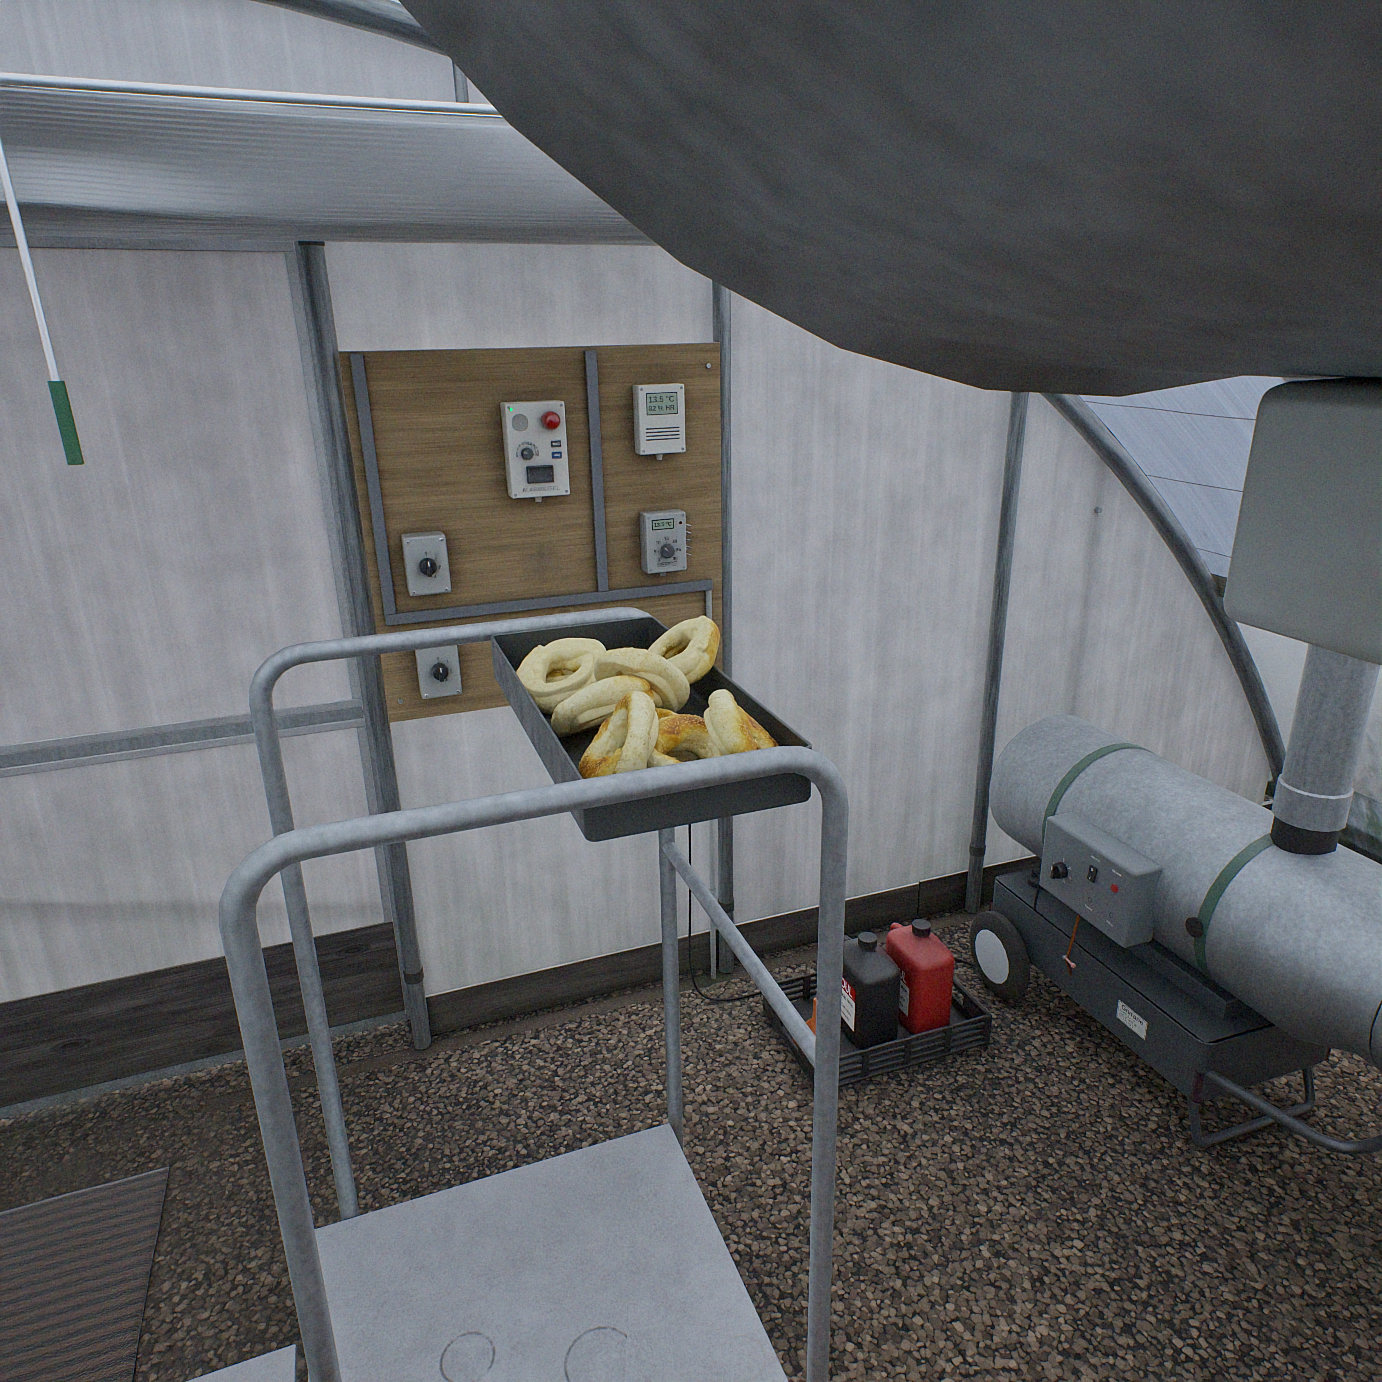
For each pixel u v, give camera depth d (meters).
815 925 3.022
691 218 0.193
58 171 1.453
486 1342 1.352
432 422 2.122
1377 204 0.093
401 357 2.061
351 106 1.496
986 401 2.652
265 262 2.027
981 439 2.683
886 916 3.110
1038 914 2.653
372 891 2.543
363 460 2.099
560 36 0.154
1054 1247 2.047
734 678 2.654
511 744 2.495
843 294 0.200
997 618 2.841
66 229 1.654
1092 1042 2.611
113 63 1.811
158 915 2.374
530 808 0.840
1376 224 0.097
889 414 2.564
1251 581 0.175
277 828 1.313
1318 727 2.004
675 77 0.143
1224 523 2.786
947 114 0.112
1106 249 0.127
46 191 1.450
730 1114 2.395
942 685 2.902
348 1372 1.320
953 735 2.978
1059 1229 2.086
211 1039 2.517
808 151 0.140
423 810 0.818
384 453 2.109
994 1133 2.328
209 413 2.077
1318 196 0.096
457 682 2.266
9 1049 2.353
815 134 0.134
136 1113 2.447
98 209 1.473
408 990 2.569
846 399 2.510
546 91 0.177
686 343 2.257
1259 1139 2.305
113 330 1.976
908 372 2.546
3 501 2.005
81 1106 2.475
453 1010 2.676
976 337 0.202
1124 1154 2.267
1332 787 2.027
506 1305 1.401
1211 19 0.080
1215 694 3.306
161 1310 1.962
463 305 2.135
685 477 2.356
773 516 2.542
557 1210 1.545
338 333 2.070
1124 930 2.303
